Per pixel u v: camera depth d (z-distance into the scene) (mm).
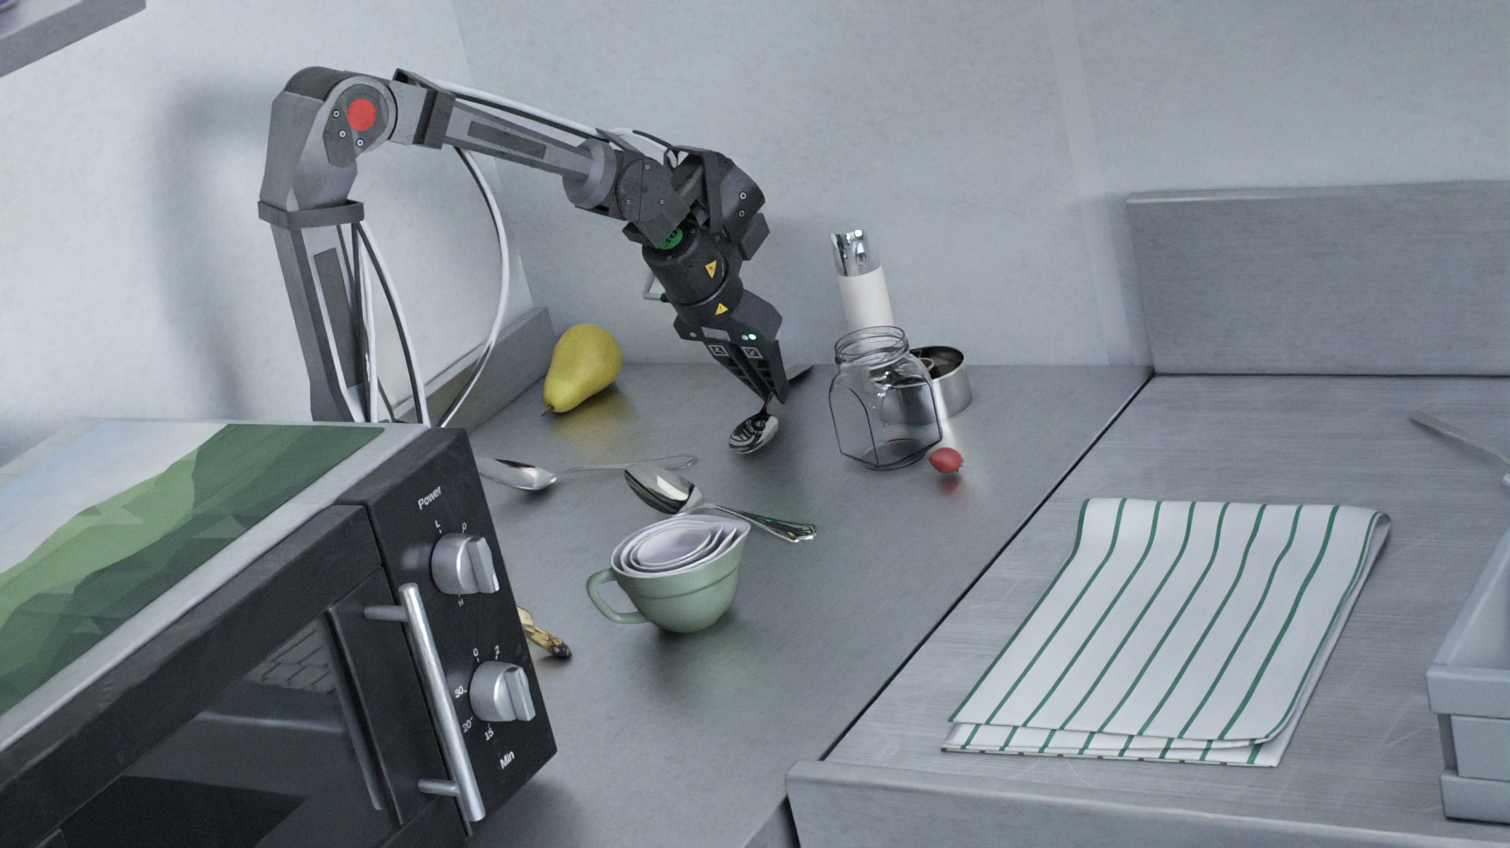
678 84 2386
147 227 2139
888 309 2313
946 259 2329
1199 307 2191
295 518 1646
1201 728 1685
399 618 1632
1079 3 2155
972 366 2348
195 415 2190
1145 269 2200
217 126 2207
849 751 1772
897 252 2351
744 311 2240
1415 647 1735
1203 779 1644
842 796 1701
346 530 1631
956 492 2112
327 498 1666
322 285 2000
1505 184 2024
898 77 2270
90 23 1720
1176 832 1580
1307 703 1700
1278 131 2119
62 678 1501
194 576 1596
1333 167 2109
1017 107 2226
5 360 2013
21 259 2025
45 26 1687
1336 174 2110
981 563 1986
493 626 1761
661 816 1747
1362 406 2093
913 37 2245
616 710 1898
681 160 2423
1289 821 1542
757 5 2308
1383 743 1637
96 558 1655
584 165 2114
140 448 1823
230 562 1604
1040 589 1926
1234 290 2168
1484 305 2066
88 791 1450
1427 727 1643
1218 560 1889
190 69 2179
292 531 1635
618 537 2176
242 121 2232
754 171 2388
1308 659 1741
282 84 2274
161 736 1497
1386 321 2114
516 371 2526
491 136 2060
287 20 2277
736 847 1691
